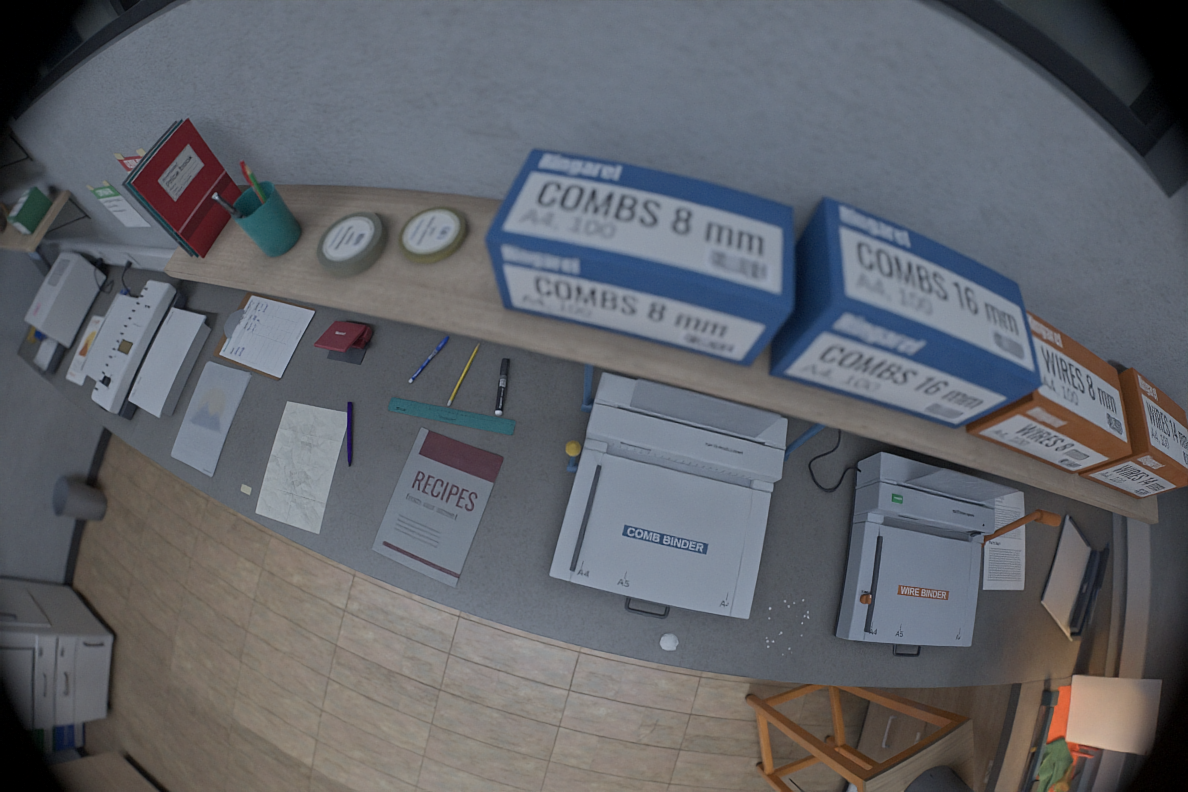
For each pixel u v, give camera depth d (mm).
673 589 777
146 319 918
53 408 1305
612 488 841
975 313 360
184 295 1080
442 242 548
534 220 411
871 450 956
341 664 1506
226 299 1070
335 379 984
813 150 391
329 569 1646
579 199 423
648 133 437
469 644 1577
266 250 538
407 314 523
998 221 357
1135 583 682
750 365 510
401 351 1013
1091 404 367
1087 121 192
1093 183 239
